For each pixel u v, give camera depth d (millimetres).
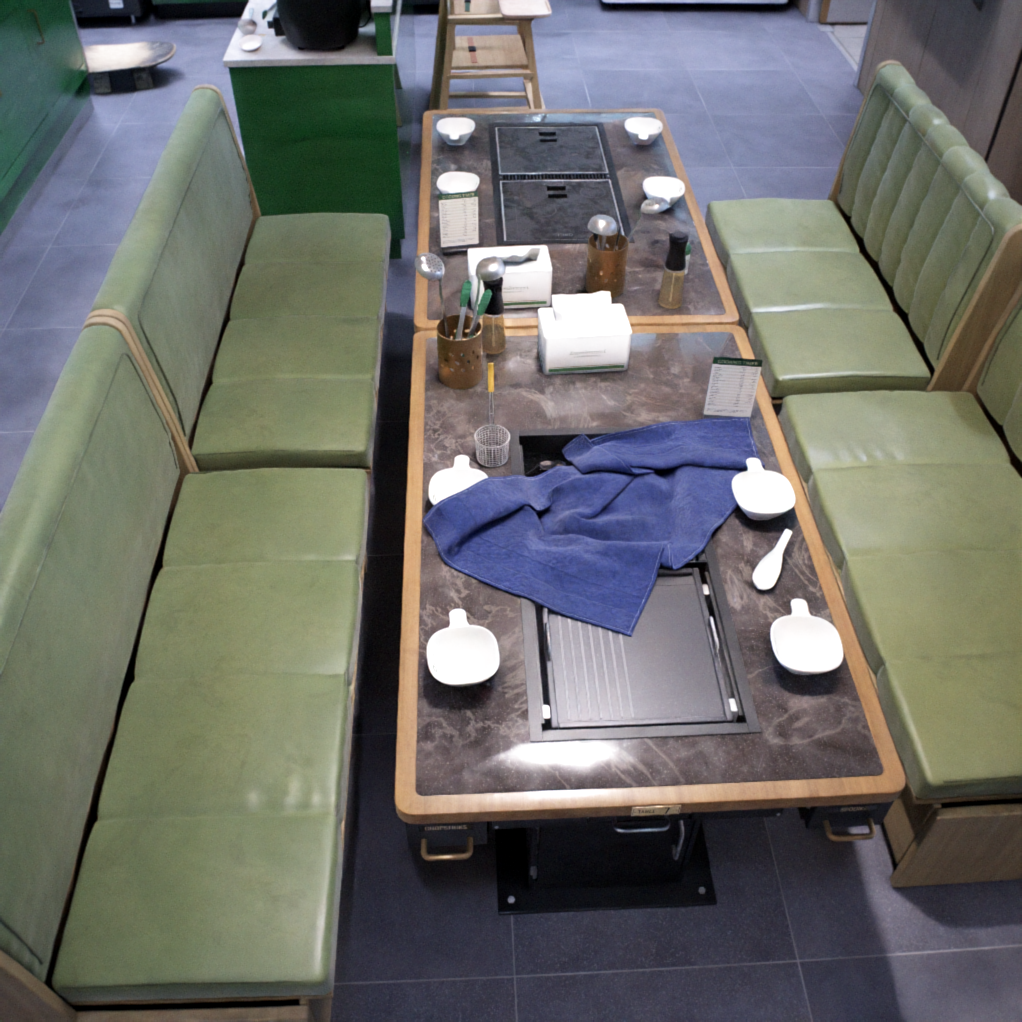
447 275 2551
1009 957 2070
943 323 2748
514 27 5913
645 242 2679
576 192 2878
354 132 3618
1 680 1565
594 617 1776
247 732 1951
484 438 2063
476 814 1500
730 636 1733
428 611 1769
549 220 2761
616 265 2510
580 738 1585
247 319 2975
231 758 1909
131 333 2239
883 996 2015
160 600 2192
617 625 1763
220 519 2366
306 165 3698
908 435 2605
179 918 1683
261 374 2773
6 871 1510
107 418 2057
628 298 2484
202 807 1844
